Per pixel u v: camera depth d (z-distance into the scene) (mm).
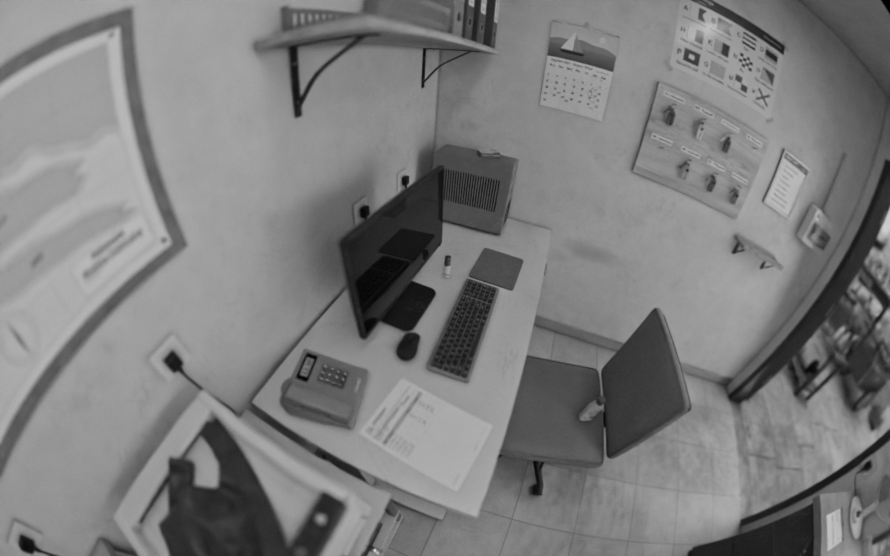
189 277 491
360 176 995
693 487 1118
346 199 966
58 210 178
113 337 329
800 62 354
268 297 753
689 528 940
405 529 1077
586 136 1182
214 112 412
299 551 320
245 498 385
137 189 316
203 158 435
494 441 735
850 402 1120
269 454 436
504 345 975
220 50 348
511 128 1302
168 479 358
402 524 1093
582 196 1377
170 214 401
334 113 746
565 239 1566
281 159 638
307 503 408
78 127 164
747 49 522
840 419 1041
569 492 1210
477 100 1268
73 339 238
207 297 551
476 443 728
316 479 419
